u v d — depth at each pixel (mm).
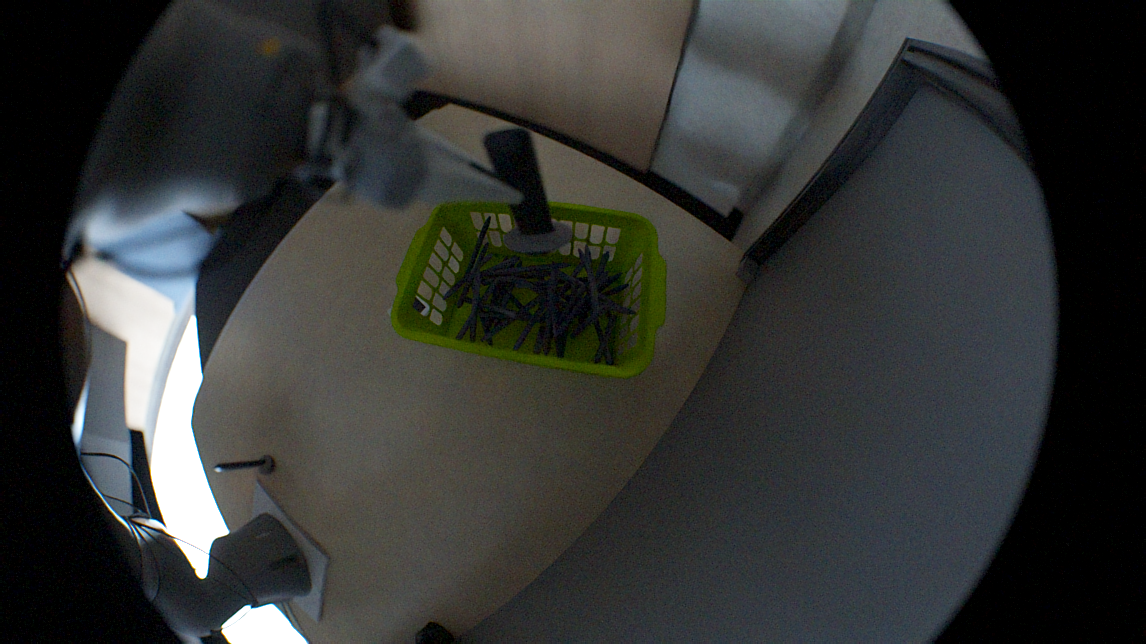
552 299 451
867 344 127
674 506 242
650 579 167
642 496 327
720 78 848
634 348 387
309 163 99
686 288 541
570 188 635
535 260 561
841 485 86
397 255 577
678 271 554
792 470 136
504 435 448
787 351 246
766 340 312
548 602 247
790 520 104
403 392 471
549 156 680
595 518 395
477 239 534
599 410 462
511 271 486
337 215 638
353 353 496
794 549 84
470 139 721
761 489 152
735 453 220
